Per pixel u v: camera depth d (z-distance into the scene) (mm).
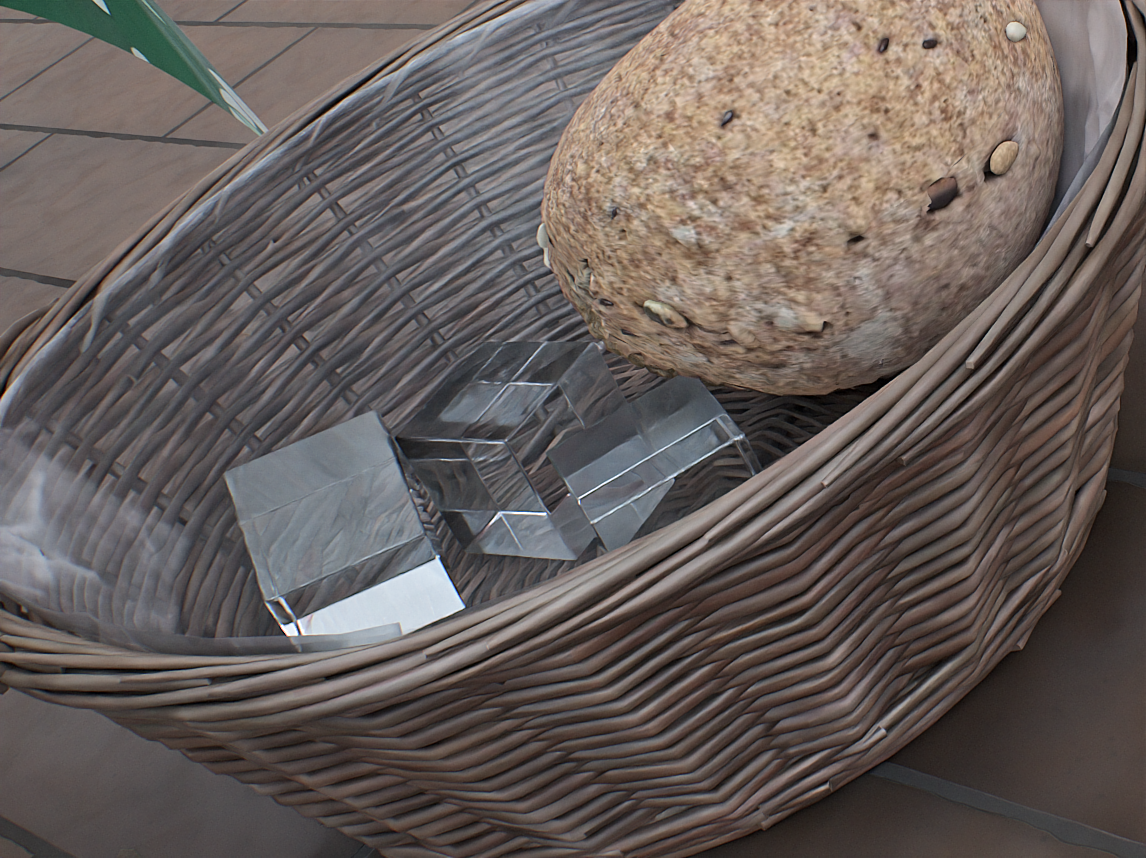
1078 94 662
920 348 649
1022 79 633
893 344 636
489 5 798
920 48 602
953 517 524
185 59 803
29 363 686
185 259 742
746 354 624
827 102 590
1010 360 496
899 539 515
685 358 634
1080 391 556
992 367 490
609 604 462
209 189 750
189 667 495
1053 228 516
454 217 793
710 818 561
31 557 624
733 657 509
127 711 505
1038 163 645
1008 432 530
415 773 522
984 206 622
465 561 730
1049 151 652
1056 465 563
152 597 663
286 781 564
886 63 595
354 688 469
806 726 548
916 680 579
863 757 577
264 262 759
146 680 496
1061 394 544
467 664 464
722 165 591
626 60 616
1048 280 507
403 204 790
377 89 790
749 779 556
